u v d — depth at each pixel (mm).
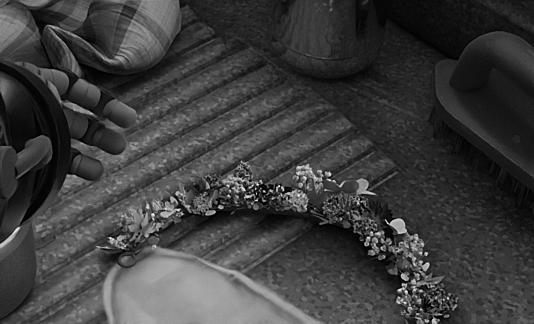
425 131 741
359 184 659
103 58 738
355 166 712
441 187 703
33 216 422
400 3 813
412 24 813
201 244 655
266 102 753
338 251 658
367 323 619
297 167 666
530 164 669
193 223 669
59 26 768
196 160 711
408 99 764
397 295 635
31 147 350
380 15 745
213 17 821
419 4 799
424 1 794
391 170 713
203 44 800
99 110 560
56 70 538
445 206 690
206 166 704
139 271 635
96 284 632
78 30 770
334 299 631
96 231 658
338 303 629
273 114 748
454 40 787
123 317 612
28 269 607
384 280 643
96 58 735
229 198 662
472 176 712
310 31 737
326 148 727
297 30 742
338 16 726
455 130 702
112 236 658
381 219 652
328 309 625
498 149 679
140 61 743
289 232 667
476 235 674
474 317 627
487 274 651
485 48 680
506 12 743
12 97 387
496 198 698
